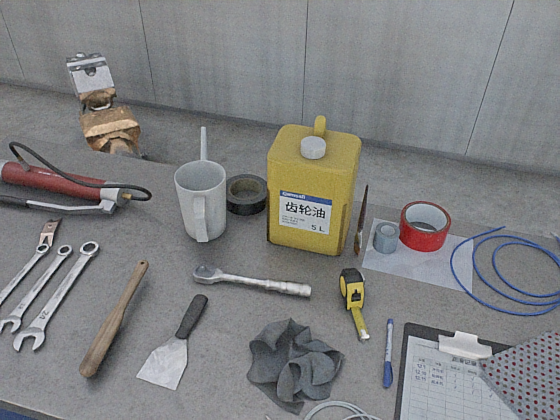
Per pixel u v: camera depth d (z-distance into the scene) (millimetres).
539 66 2419
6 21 3087
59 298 1025
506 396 890
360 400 886
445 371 928
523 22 2314
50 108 3182
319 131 1039
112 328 944
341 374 922
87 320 998
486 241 1188
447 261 1137
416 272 1111
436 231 1126
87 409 863
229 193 1240
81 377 907
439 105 2683
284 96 2902
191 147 2898
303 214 1078
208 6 2674
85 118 2309
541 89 2486
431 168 2798
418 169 2789
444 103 2669
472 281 1095
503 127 2667
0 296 1029
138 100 3204
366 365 937
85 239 1165
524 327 1009
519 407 875
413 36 2488
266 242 1170
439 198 2607
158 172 1358
